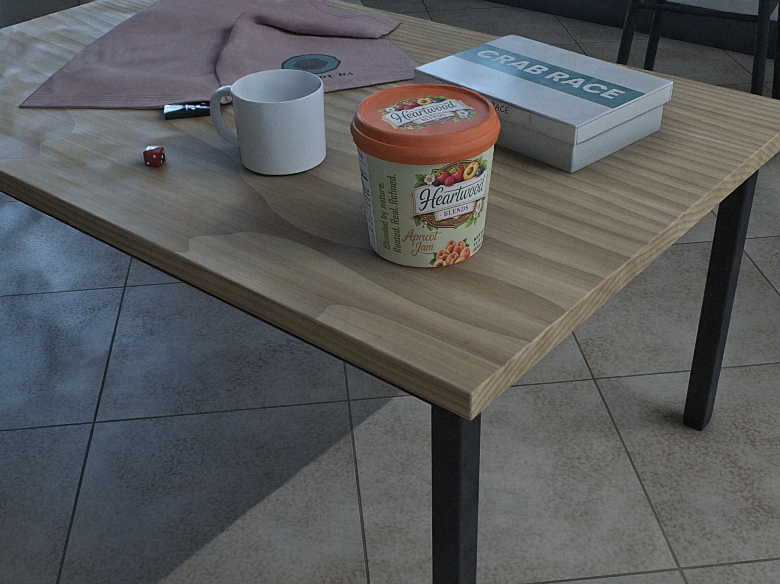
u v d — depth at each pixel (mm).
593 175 906
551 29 2559
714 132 979
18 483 1189
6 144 1000
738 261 1113
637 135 962
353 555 1080
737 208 1067
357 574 1057
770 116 1008
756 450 1203
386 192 747
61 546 1102
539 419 1263
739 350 1375
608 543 1085
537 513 1125
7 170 949
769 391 1298
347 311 729
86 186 915
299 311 731
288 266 785
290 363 1377
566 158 907
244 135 910
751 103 1038
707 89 1074
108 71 1143
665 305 1473
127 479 1190
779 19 2002
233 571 1066
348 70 1146
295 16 1253
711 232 1653
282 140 899
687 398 1223
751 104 1036
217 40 1249
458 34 1251
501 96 939
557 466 1189
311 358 1386
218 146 982
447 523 776
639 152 945
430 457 1208
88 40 1270
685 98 1054
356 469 1194
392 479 1178
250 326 1456
